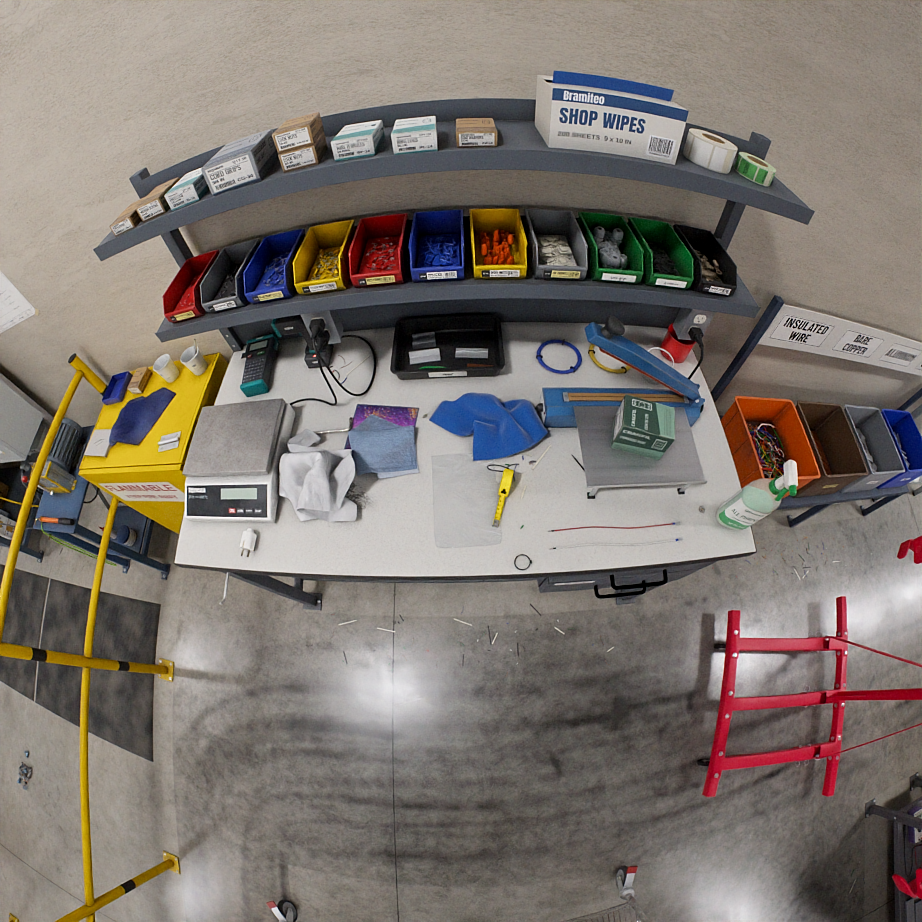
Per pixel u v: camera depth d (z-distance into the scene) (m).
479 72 0.537
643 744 1.339
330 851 1.167
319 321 0.825
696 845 1.058
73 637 1.573
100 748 1.291
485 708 1.473
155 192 0.513
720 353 1.289
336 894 1.055
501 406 0.979
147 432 1.084
